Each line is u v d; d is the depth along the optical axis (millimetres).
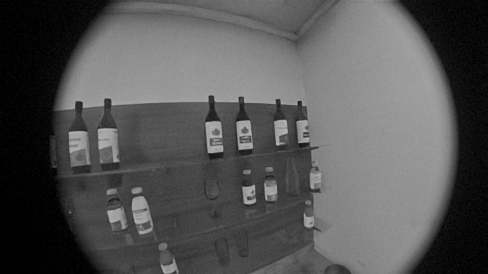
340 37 705
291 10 778
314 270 834
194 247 676
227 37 815
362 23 563
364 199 689
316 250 1054
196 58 734
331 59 800
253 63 888
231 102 795
